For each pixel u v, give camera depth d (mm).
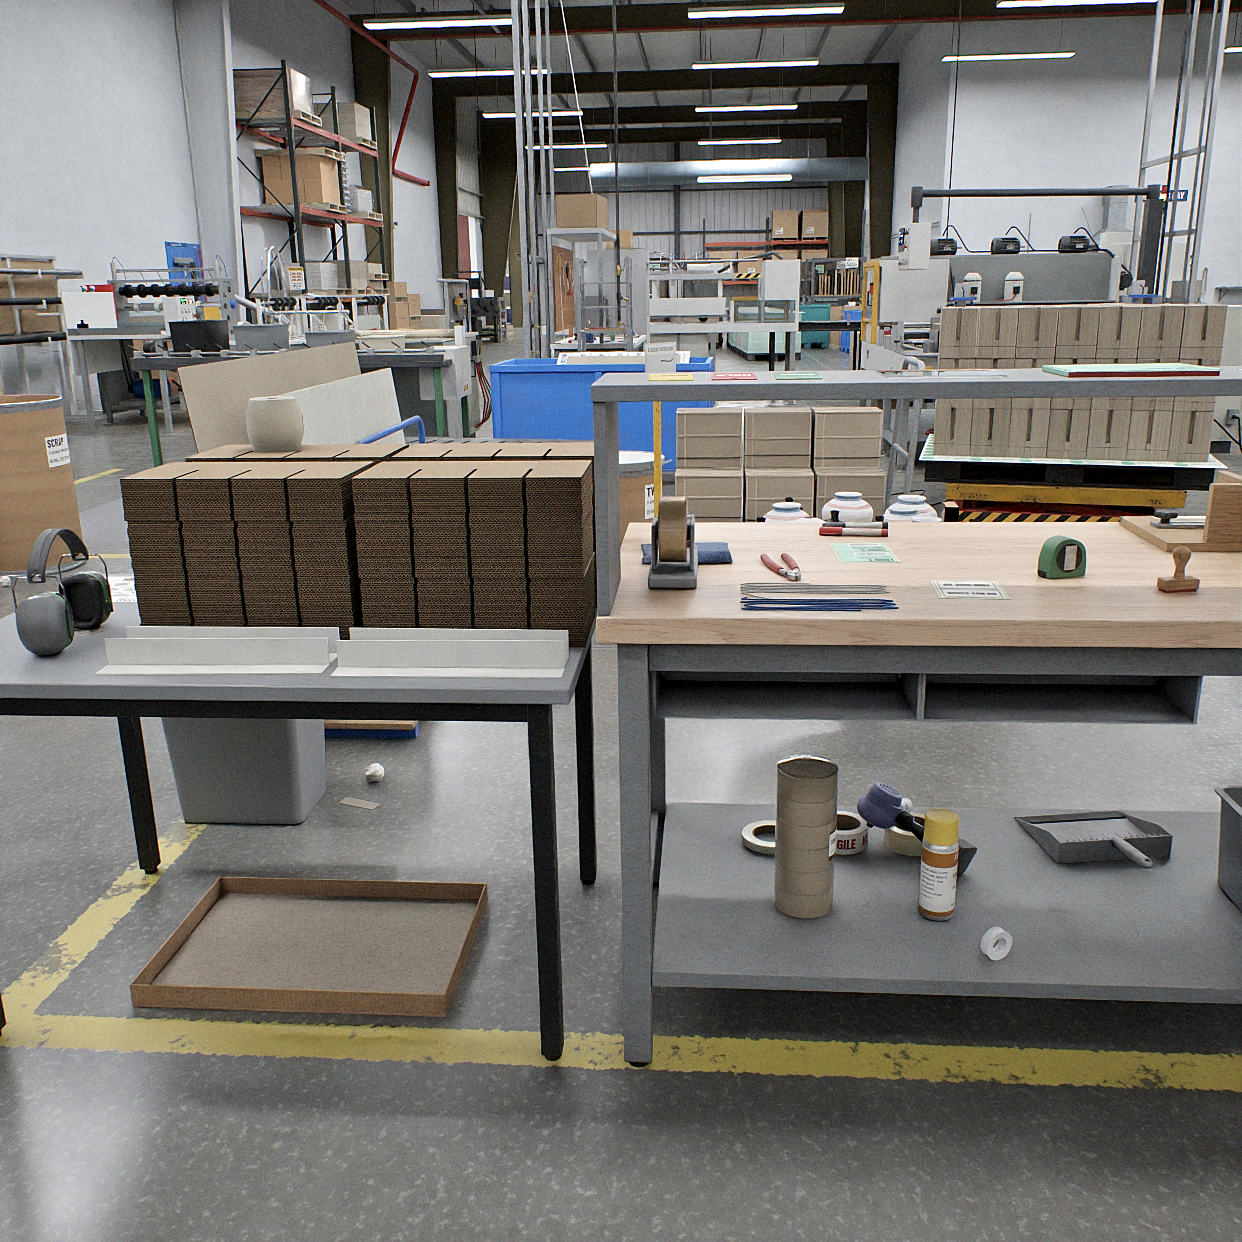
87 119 14149
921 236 8715
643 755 1880
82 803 3171
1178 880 2274
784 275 13210
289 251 20963
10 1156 1869
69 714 1959
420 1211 1743
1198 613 1755
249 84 18063
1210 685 3947
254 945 2441
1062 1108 1938
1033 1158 1828
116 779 3326
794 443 5603
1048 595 1870
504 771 3336
